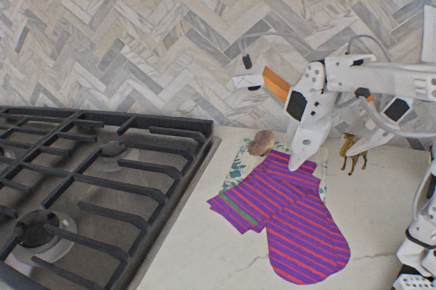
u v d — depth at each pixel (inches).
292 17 18.37
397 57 17.55
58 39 24.59
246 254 14.65
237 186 18.73
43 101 30.30
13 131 24.02
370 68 9.04
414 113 19.56
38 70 27.68
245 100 23.48
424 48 16.11
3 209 14.89
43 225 14.81
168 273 13.86
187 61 22.76
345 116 21.71
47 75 27.75
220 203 17.59
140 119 23.65
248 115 24.25
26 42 25.77
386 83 8.64
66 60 25.93
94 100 28.01
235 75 13.81
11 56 27.52
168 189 17.33
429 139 20.29
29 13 23.35
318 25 18.15
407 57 17.25
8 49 27.00
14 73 29.00
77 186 19.23
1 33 25.78
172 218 16.65
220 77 22.84
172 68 23.51
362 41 17.85
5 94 31.76
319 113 12.66
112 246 12.89
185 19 20.58
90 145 23.56
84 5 21.71
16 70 28.63
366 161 19.30
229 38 20.65
